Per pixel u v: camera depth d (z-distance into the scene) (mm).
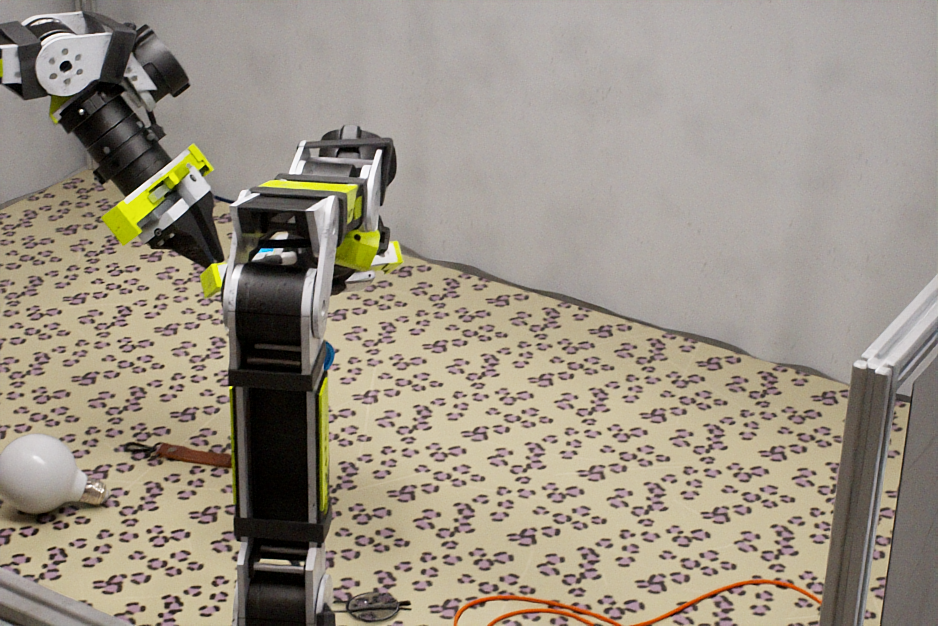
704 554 1892
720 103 2162
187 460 2021
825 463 2049
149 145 1772
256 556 1478
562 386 2183
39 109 2595
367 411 2124
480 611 1801
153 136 1769
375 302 2358
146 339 2261
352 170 1599
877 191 2094
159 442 2047
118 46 1727
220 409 2121
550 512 1953
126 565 1854
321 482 1430
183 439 2063
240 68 2523
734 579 1856
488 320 2323
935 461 1087
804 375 2219
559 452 2056
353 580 1840
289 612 1468
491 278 3222
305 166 1594
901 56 2022
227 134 2579
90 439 2058
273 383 1375
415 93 2394
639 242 2291
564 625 1784
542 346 2267
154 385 2165
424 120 2396
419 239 2472
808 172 2129
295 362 1388
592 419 2119
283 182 1493
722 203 2213
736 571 1868
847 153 2104
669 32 2164
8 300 2341
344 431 2085
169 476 1997
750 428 2110
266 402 1440
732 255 2236
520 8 2259
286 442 1454
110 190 2639
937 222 2078
